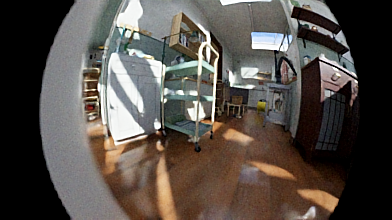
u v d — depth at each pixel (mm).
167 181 428
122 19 584
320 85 303
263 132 1192
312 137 390
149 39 1009
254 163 579
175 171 513
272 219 174
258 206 262
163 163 569
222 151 767
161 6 954
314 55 430
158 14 975
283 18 1212
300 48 536
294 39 575
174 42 1258
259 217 208
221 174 506
